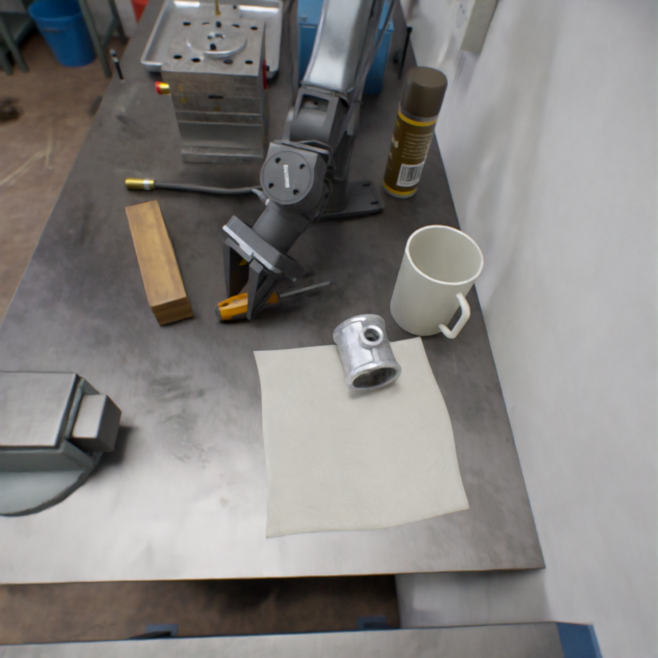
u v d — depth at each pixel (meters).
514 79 0.577
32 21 2.398
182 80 0.672
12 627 1.079
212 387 0.568
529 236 0.535
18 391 0.432
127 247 0.681
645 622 0.347
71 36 2.288
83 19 2.292
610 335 0.393
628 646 0.364
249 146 0.799
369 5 0.502
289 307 0.645
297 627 1.128
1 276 1.637
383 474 0.525
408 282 0.563
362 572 0.468
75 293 0.628
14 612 1.095
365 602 1.171
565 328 0.460
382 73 0.932
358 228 0.743
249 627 1.120
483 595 0.645
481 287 0.675
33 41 2.537
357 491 0.512
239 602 1.147
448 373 0.608
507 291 0.591
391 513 0.501
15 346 0.575
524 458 0.538
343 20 0.492
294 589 1.174
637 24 0.366
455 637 0.443
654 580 0.339
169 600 1.137
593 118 0.420
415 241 0.583
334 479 0.517
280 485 0.508
